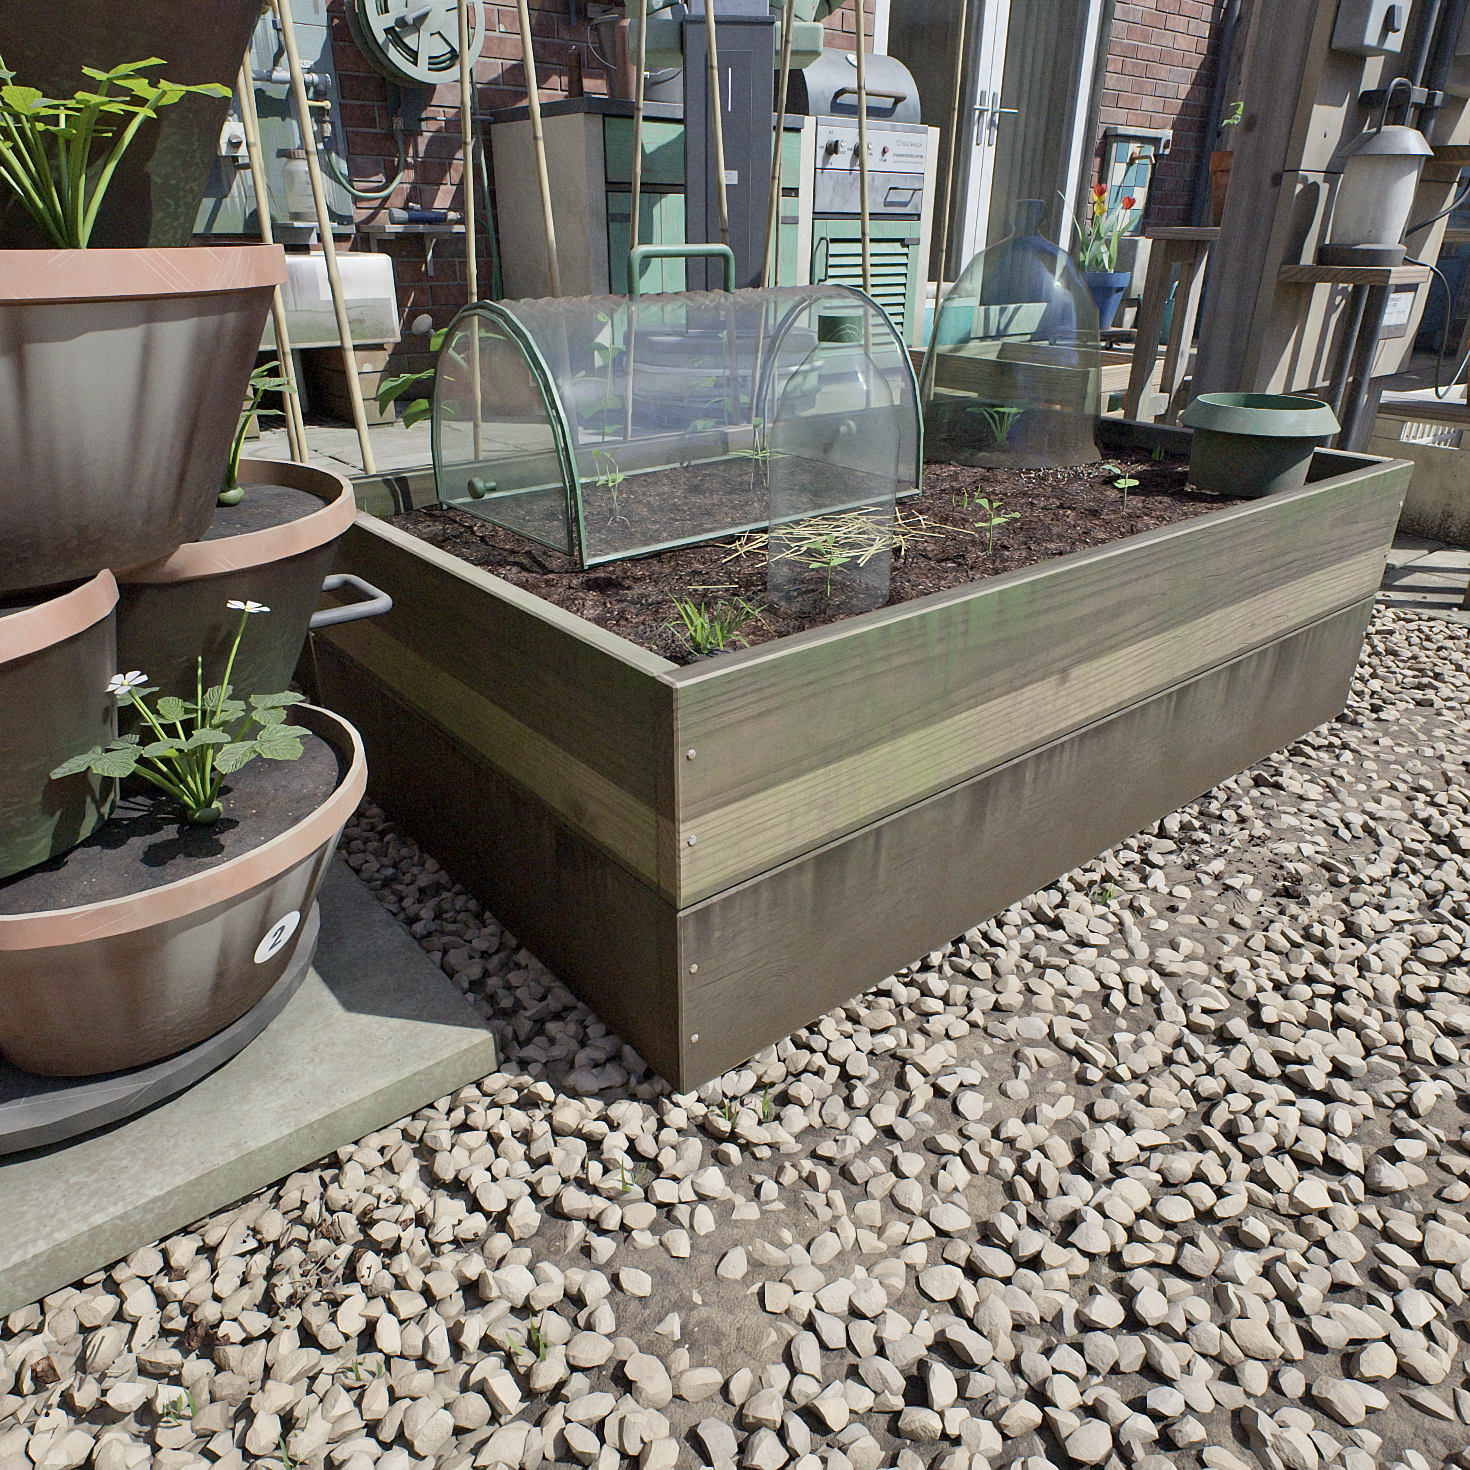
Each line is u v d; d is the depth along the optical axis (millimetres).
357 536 946
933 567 955
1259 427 1145
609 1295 616
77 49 505
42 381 467
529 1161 716
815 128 3683
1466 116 1469
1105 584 873
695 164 2905
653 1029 752
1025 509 1144
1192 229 1892
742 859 700
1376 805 1140
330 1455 536
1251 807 1139
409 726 975
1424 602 1755
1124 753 1000
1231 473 1191
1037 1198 684
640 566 959
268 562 635
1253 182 1294
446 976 811
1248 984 860
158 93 518
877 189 3936
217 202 3124
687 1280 620
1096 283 5264
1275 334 1339
